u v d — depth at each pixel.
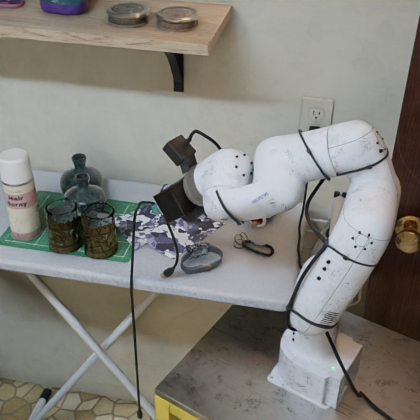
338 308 1.041
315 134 1.031
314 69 1.458
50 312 2.062
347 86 1.463
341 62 1.437
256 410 1.245
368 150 0.995
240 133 1.582
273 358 1.351
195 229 1.508
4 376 2.281
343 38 1.408
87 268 1.394
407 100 1.274
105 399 2.213
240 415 1.235
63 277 1.403
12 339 2.168
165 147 1.165
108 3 1.416
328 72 1.455
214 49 1.481
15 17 1.334
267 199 1.039
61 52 1.566
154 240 1.464
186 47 1.235
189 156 1.170
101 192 1.521
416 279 1.485
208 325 1.949
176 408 1.275
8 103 1.675
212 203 1.083
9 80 1.638
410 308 1.532
